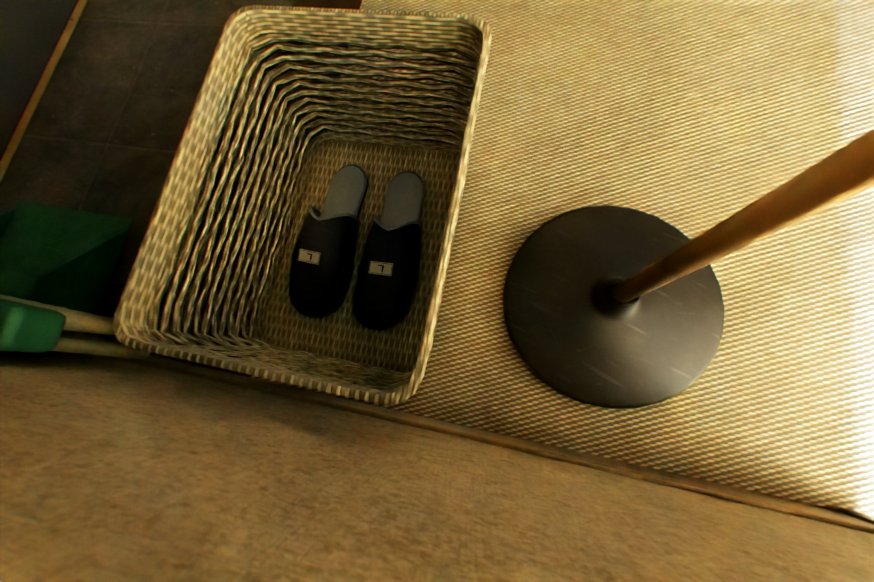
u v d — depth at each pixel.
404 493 0.193
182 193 0.364
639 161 0.505
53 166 0.639
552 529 0.185
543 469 0.322
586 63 0.551
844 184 0.163
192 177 0.373
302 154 0.542
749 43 0.524
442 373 0.474
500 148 0.537
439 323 0.489
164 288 0.362
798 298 0.441
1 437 0.161
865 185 0.160
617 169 0.507
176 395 0.318
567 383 0.435
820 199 0.176
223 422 0.261
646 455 0.423
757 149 0.488
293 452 0.225
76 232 0.598
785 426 0.413
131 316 0.332
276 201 0.500
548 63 0.559
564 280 0.456
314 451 0.236
